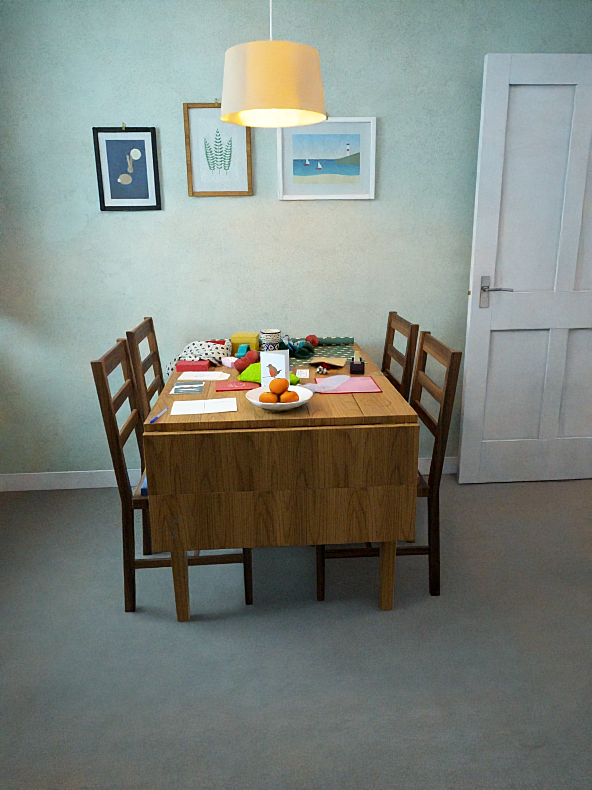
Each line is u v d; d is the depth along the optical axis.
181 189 2.765
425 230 2.894
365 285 2.947
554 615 2.068
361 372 2.346
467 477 3.095
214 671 1.829
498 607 2.115
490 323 2.875
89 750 1.558
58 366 2.953
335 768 1.497
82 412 3.026
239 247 2.855
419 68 2.693
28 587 2.269
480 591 2.208
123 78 2.622
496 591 2.207
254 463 1.830
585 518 2.740
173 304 2.908
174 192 2.767
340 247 2.888
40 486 3.105
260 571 2.354
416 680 1.782
